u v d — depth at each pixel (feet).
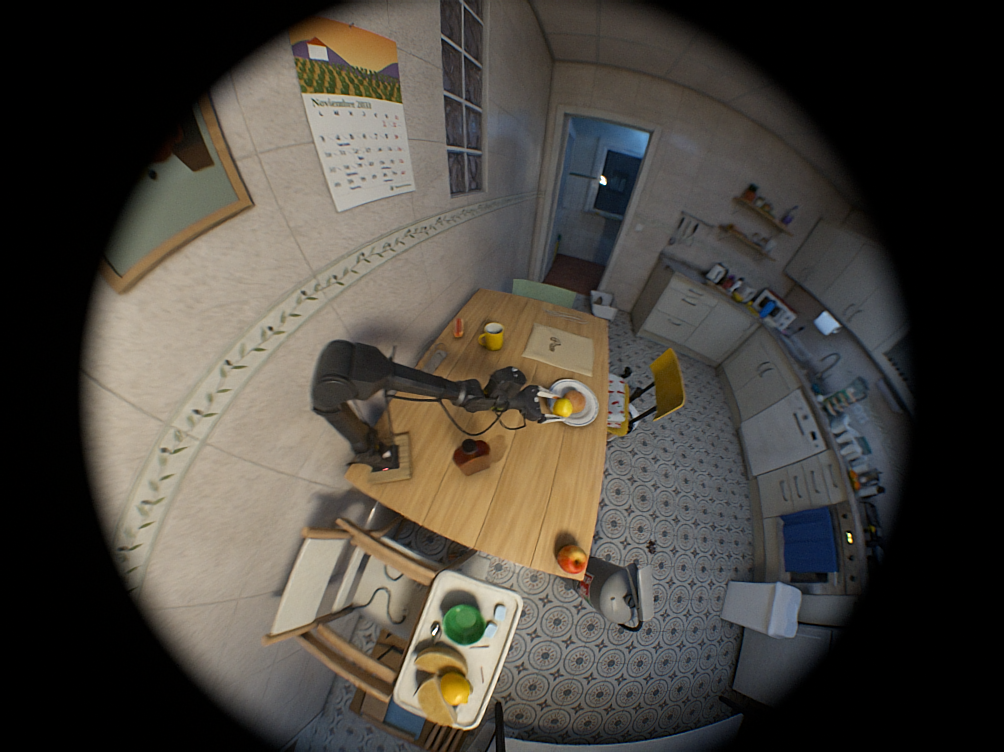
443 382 1.213
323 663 1.274
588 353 2.812
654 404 5.272
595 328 3.175
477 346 2.801
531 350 2.757
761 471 3.259
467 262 3.079
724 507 3.453
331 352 0.767
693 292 4.609
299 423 1.232
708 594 2.351
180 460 0.401
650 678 1.547
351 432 1.131
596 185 7.612
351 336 1.546
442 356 2.661
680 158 2.859
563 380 2.443
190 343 0.420
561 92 2.564
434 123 1.126
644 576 1.276
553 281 9.096
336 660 0.722
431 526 1.567
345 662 0.749
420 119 0.987
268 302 0.787
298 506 1.275
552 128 3.562
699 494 3.739
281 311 0.889
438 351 2.712
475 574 2.281
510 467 1.903
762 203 2.246
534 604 2.738
